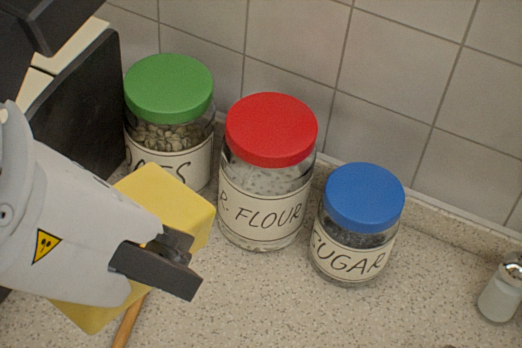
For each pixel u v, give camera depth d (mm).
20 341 687
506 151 684
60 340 691
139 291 412
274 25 707
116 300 327
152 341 697
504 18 593
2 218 260
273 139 672
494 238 758
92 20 711
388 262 775
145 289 418
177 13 754
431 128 706
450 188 749
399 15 636
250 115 690
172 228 382
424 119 703
